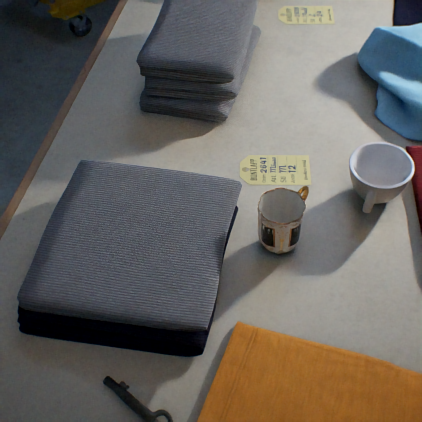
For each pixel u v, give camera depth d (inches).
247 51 35.56
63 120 33.67
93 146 32.27
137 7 40.42
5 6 104.61
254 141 32.22
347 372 23.60
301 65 36.15
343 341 24.82
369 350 24.54
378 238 28.04
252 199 29.70
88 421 22.99
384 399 22.89
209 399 23.08
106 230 26.46
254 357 24.08
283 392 23.15
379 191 27.65
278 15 39.42
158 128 33.02
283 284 26.60
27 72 93.05
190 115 33.26
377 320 25.38
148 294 24.33
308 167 30.92
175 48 31.83
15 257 27.85
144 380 23.97
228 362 24.00
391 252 27.53
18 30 100.05
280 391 23.18
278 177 30.54
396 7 39.58
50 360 24.60
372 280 26.62
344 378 23.45
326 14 39.36
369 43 34.76
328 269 27.03
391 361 24.22
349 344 24.73
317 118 33.22
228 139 32.36
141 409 22.83
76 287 24.63
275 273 26.97
